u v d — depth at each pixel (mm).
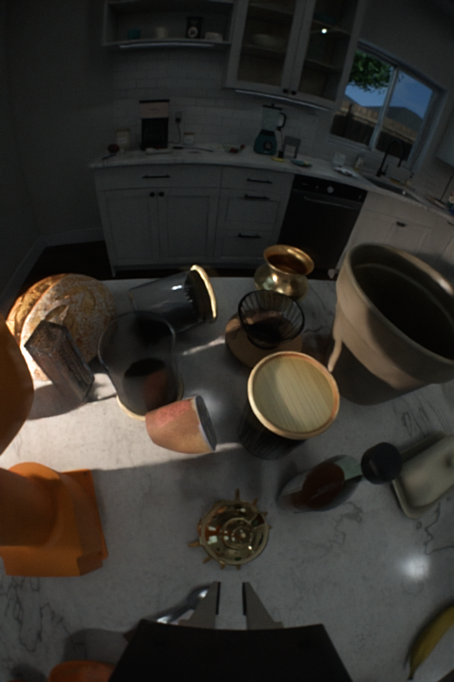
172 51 1067
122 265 1832
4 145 1132
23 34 579
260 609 108
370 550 263
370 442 378
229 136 1676
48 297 358
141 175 1334
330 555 262
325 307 574
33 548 166
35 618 139
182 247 1813
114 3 564
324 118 1582
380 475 160
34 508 164
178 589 221
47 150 1427
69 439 323
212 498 307
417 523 285
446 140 1542
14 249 1594
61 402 357
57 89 1068
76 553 179
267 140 1485
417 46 895
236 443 361
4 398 103
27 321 328
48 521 180
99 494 284
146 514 280
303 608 211
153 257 1829
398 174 1980
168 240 1747
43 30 630
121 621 176
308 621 197
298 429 253
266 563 254
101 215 1482
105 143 1539
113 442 335
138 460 325
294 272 558
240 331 456
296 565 253
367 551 263
